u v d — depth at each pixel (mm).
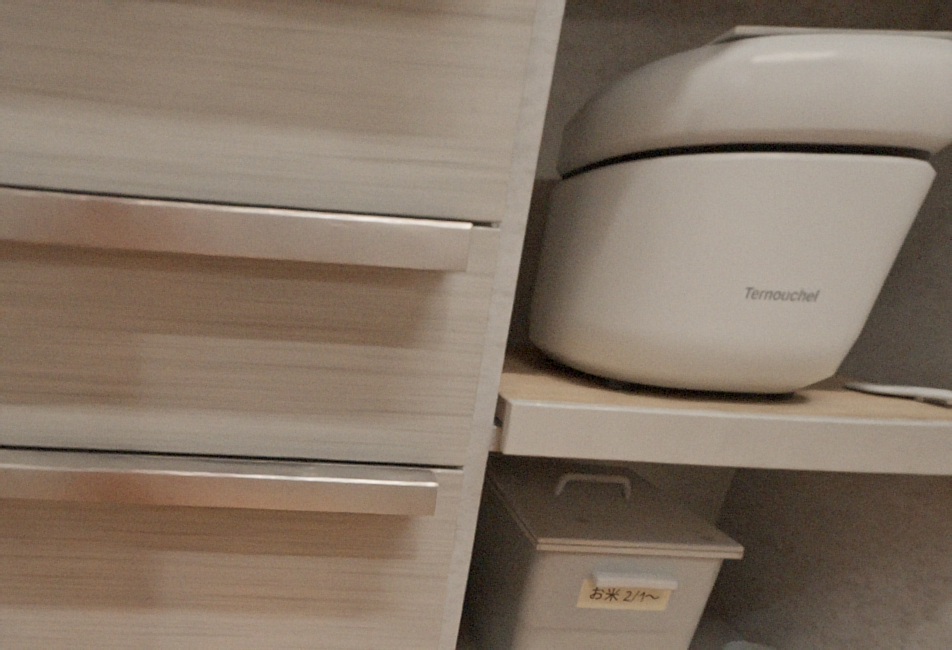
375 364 421
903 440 457
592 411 440
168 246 354
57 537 479
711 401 492
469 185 370
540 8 348
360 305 402
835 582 707
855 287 441
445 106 352
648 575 586
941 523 593
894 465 467
